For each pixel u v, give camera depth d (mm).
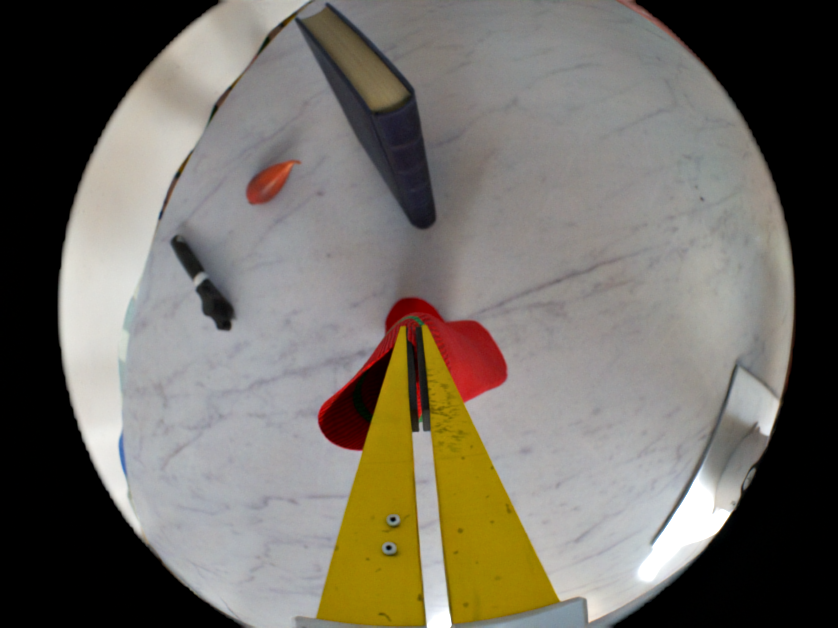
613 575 358
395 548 54
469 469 70
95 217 286
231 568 405
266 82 453
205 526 414
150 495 427
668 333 383
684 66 400
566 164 407
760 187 372
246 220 435
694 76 397
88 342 346
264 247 430
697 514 341
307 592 394
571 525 376
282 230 429
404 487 67
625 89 407
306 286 422
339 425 140
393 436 78
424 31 438
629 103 406
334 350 414
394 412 84
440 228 414
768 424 330
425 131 424
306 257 424
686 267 386
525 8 431
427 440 399
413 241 415
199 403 425
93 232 291
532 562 50
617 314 391
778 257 361
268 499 408
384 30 444
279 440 412
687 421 371
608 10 421
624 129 404
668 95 401
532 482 386
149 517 426
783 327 351
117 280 393
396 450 75
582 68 415
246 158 443
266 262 428
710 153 389
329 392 411
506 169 412
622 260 394
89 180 231
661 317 385
